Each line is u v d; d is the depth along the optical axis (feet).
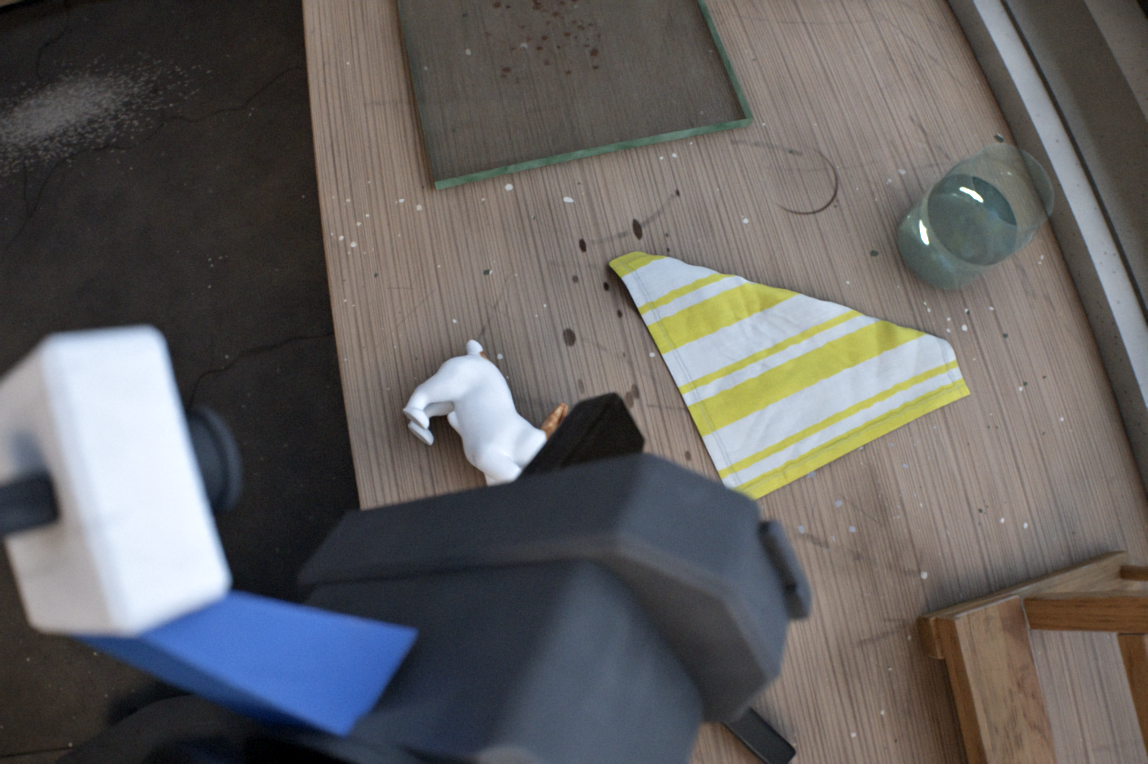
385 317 1.731
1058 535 1.627
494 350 1.715
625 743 0.356
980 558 1.613
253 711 0.341
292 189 4.899
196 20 5.270
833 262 1.786
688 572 0.381
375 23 1.943
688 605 0.391
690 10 1.969
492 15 1.952
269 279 4.735
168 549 0.265
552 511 0.438
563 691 0.335
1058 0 1.890
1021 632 1.461
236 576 4.266
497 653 0.360
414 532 0.503
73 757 3.461
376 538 0.525
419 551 0.476
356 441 1.658
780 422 1.675
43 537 0.271
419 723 0.337
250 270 4.749
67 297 4.687
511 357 1.712
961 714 1.446
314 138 1.850
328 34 1.933
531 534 0.427
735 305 1.728
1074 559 1.613
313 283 4.732
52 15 5.302
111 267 4.744
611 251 1.781
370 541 0.525
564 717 0.327
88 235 4.803
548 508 0.443
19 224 4.823
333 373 4.587
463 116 1.868
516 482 0.493
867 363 1.697
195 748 3.504
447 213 1.799
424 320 1.731
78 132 5.015
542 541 0.415
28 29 5.268
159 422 0.275
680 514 0.408
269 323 4.661
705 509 0.416
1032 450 1.678
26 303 4.672
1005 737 1.406
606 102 1.885
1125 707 1.525
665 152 1.851
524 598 0.390
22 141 4.997
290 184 4.908
